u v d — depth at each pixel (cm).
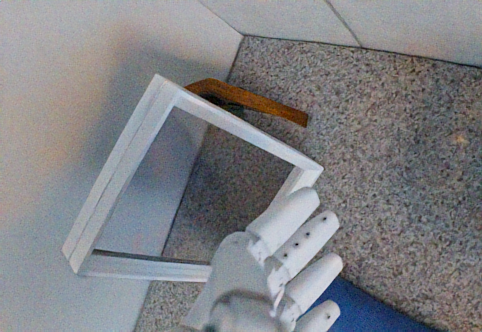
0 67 25.8
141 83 34.9
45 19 27.1
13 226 29.8
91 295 37.4
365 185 31.1
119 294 40.0
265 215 15.6
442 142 28.3
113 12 30.8
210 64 40.1
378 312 27.1
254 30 39.6
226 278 9.0
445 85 28.9
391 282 28.5
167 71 36.6
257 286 8.9
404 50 30.9
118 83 33.3
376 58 32.6
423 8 23.7
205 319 12.9
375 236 29.9
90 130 32.7
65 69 29.5
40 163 30.2
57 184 31.8
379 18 27.4
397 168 29.9
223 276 9.2
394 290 28.2
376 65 32.5
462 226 26.4
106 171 22.4
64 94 30.0
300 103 36.0
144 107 21.6
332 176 32.9
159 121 20.6
